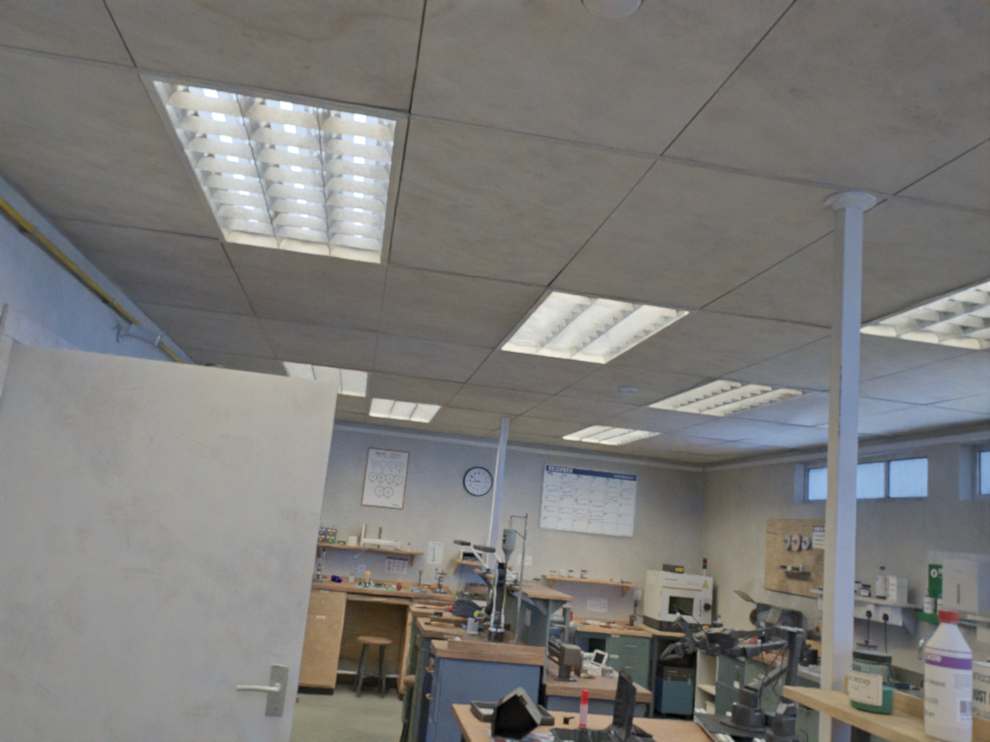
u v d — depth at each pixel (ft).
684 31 5.013
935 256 8.143
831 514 6.619
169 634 9.050
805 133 6.063
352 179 8.515
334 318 13.385
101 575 9.041
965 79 5.201
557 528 28.540
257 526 9.364
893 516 19.015
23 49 6.011
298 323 14.018
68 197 9.029
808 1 4.632
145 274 11.875
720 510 27.996
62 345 10.722
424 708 17.285
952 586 16.235
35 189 8.888
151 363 9.471
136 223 9.688
